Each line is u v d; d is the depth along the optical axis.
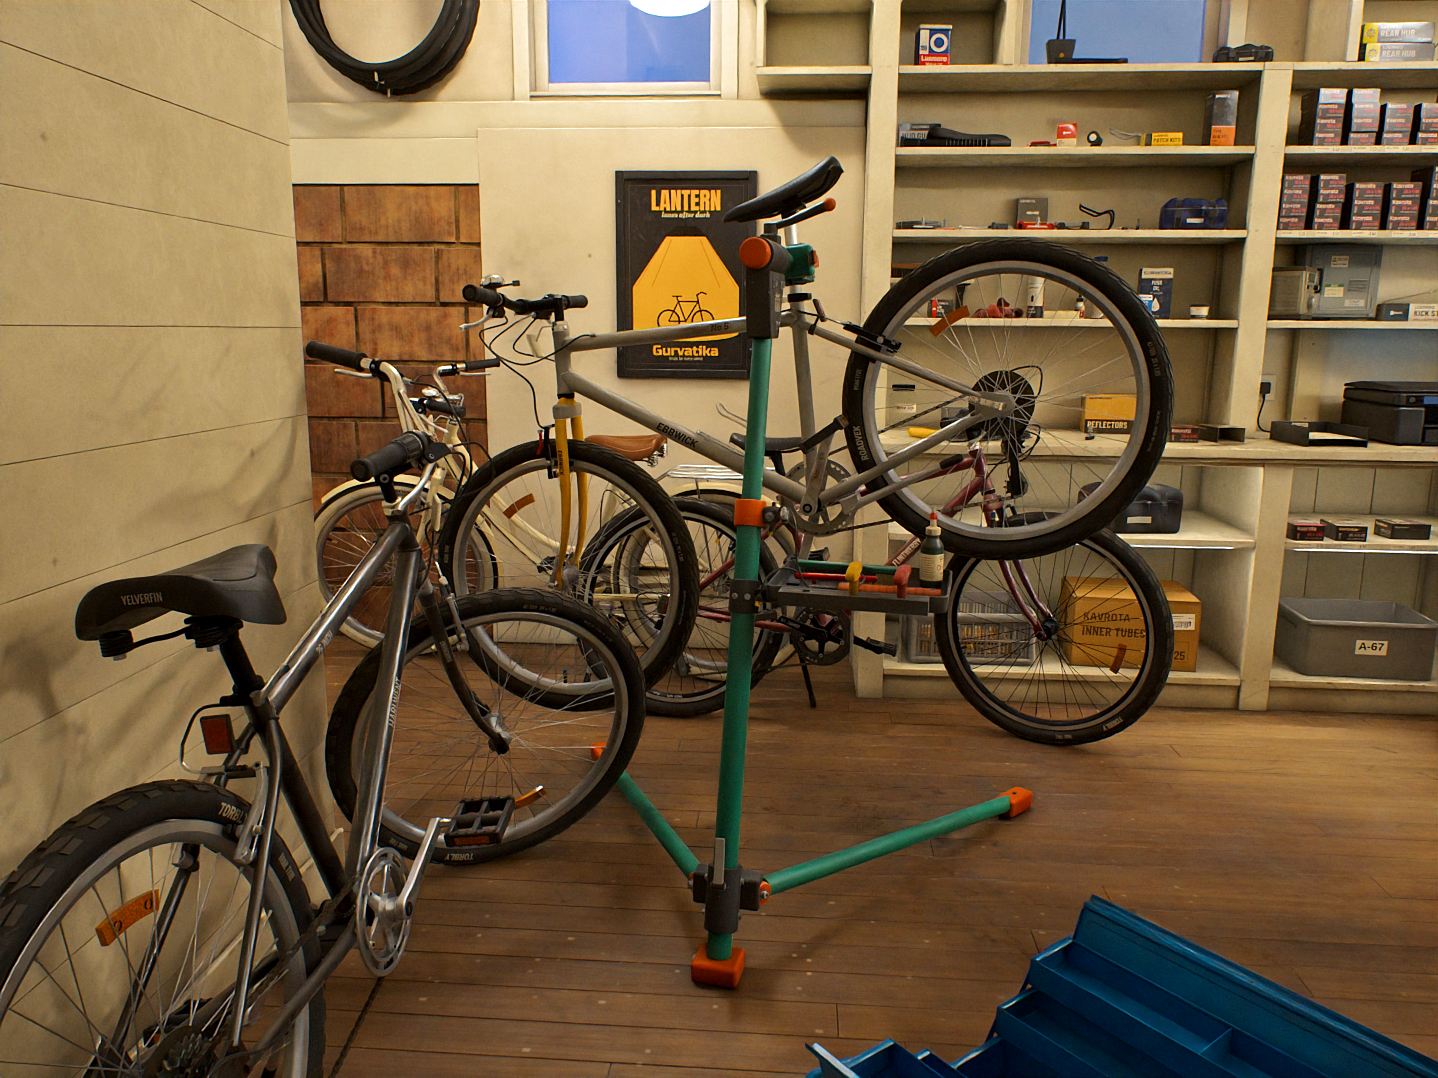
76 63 1.343
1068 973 1.631
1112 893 2.165
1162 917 2.078
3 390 1.233
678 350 3.616
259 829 1.254
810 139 3.464
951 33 3.441
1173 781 2.711
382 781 1.671
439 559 2.533
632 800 2.393
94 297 1.388
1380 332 3.517
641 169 3.521
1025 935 2.012
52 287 1.310
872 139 3.263
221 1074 1.112
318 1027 1.409
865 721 3.111
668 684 3.146
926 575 1.881
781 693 3.344
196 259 1.619
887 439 3.222
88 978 1.406
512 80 3.581
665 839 2.133
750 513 1.905
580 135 3.515
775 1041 1.705
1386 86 3.343
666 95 3.554
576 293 3.614
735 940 1.987
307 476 2.001
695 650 3.786
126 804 1.091
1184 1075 1.405
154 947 1.216
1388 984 1.869
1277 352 3.553
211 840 1.239
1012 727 2.987
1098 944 1.639
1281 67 3.140
